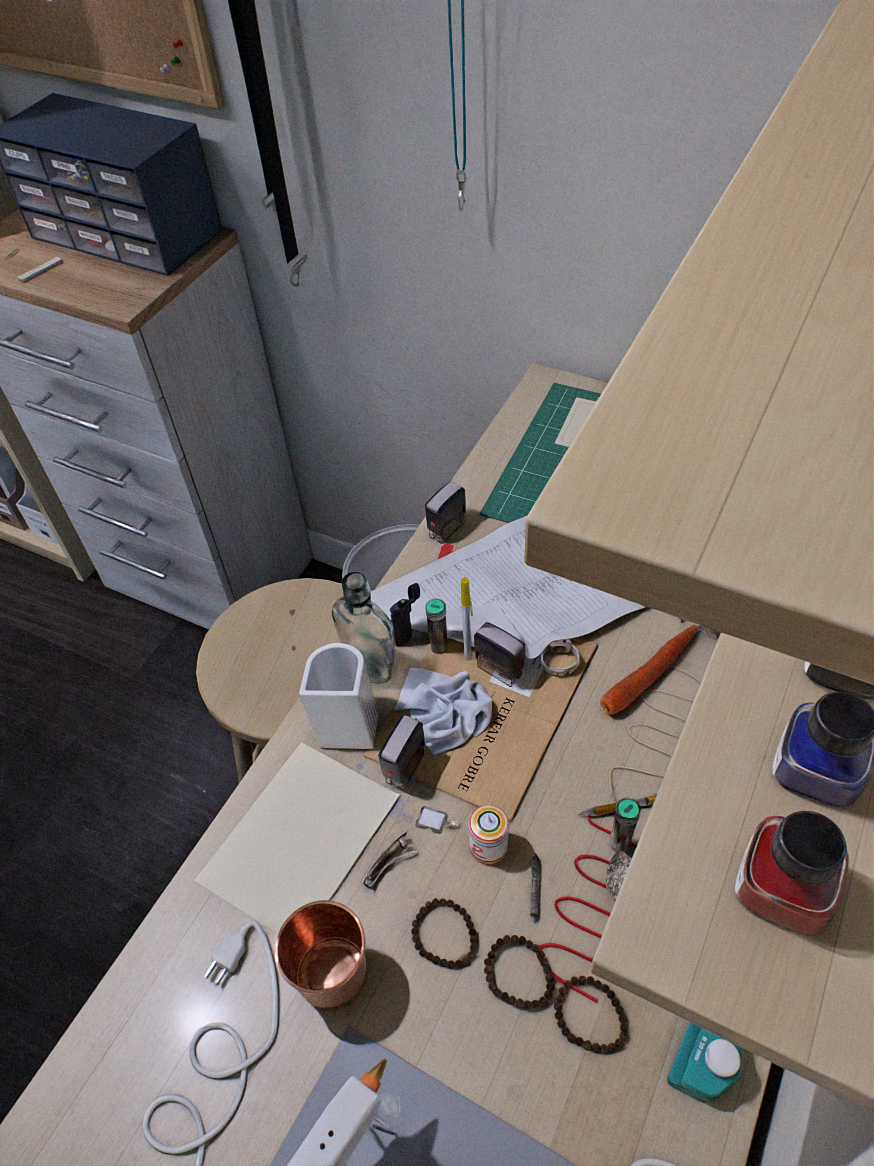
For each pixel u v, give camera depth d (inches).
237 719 55.94
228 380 66.29
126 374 59.40
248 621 60.67
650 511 10.85
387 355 64.25
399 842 37.62
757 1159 32.01
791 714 24.29
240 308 64.83
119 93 58.67
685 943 20.73
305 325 65.90
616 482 11.18
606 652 43.51
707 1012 19.81
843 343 12.66
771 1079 34.60
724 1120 31.27
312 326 65.64
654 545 10.51
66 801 72.67
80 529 79.41
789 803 22.72
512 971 34.60
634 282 51.31
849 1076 18.94
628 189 47.66
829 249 14.11
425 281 58.04
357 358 65.85
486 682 42.54
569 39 43.77
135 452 65.90
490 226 53.01
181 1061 33.19
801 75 17.89
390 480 74.18
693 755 23.66
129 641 82.36
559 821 38.27
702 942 20.72
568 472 11.32
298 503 81.31
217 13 51.42
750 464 11.26
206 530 70.02
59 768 74.56
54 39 57.41
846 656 10.04
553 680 42.44
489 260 54.70
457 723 40.36
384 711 42.02
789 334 12.84
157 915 36.57
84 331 58.14
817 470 11.14
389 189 54.39
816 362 12.43
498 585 45.79
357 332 64.00
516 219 51.91
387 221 56.10
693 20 40.83
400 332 62.13
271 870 37.37
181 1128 31.87
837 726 21.20
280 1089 32.47
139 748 75.39
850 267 13.78
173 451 63.45
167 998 34.58
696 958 20.51
